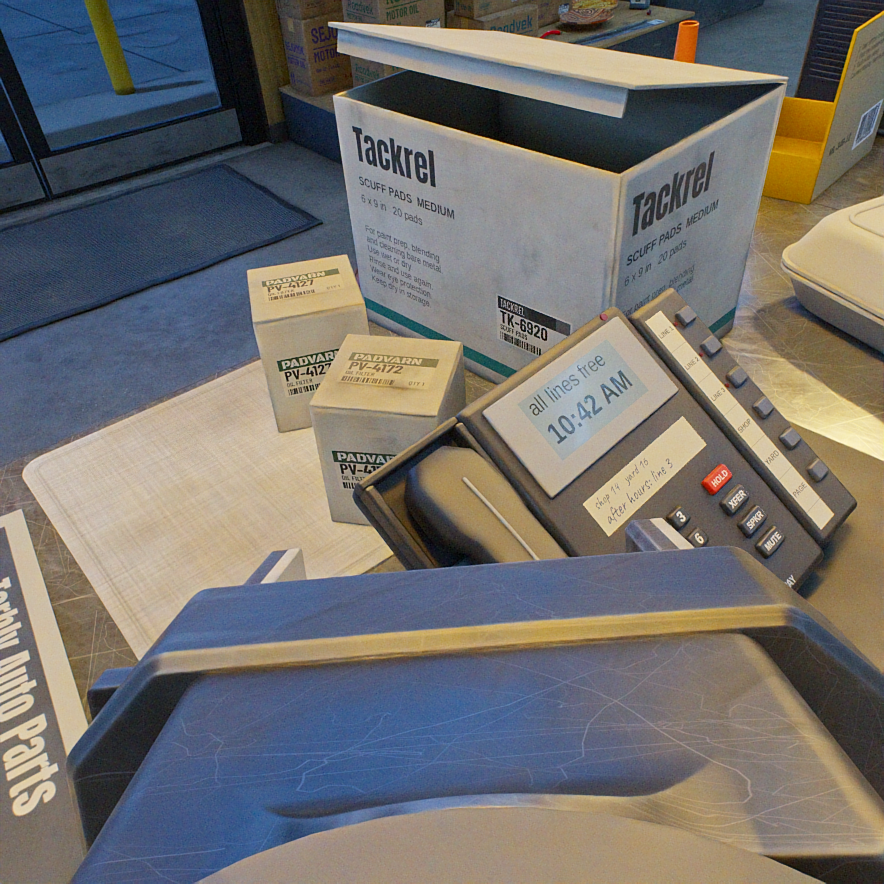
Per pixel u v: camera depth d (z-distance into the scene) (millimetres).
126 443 655
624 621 112
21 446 2299
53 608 531
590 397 464
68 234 3360
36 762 441
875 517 542
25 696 472
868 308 658
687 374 505
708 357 518
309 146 3968
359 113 643
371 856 51
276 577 175
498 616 115
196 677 114
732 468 487
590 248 540
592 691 99
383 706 101
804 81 1081
